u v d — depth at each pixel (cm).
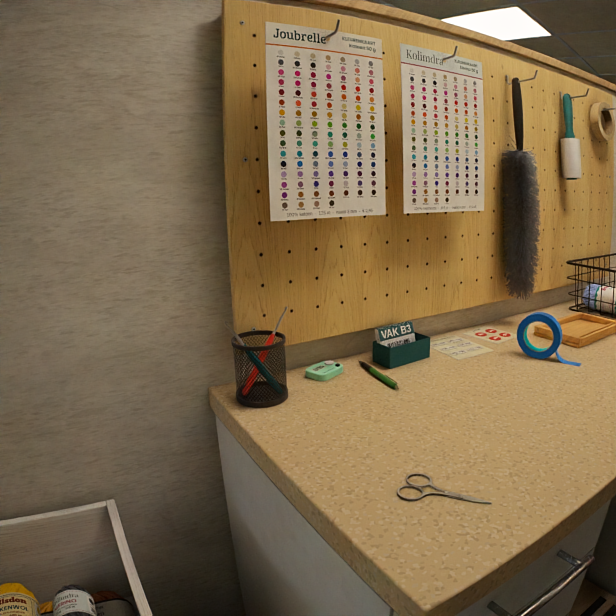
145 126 65.9
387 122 83.3
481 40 93.6
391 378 78.3
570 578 44.6
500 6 223.7
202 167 71.6
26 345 62.9
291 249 78.8
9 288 60.3
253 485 65.5
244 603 87.5
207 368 78.6
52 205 61.4
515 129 96.6
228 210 72.2
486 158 97.6
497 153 99.1
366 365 84.7
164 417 76.2
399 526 44.0
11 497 64.5
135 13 60.8
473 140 87.5
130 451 74.1
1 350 61.0
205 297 76.1
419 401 71.6
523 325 87.0
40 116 57.8
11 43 52.9
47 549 65.4
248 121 70.7
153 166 67.8
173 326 74.3
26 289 61.6
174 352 75.1
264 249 76.4
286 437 62.3
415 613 34.3
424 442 59.7
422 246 92.9
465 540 41.0
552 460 52.8
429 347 89.4
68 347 66.3
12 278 60.3
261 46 68.9
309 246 80.4
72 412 68.2
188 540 82.7
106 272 67.4
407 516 45.4
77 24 57.0
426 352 89.2
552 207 113.0
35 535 64.1
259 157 72.8
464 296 101.7
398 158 86.0
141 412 74.0
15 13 51.9
